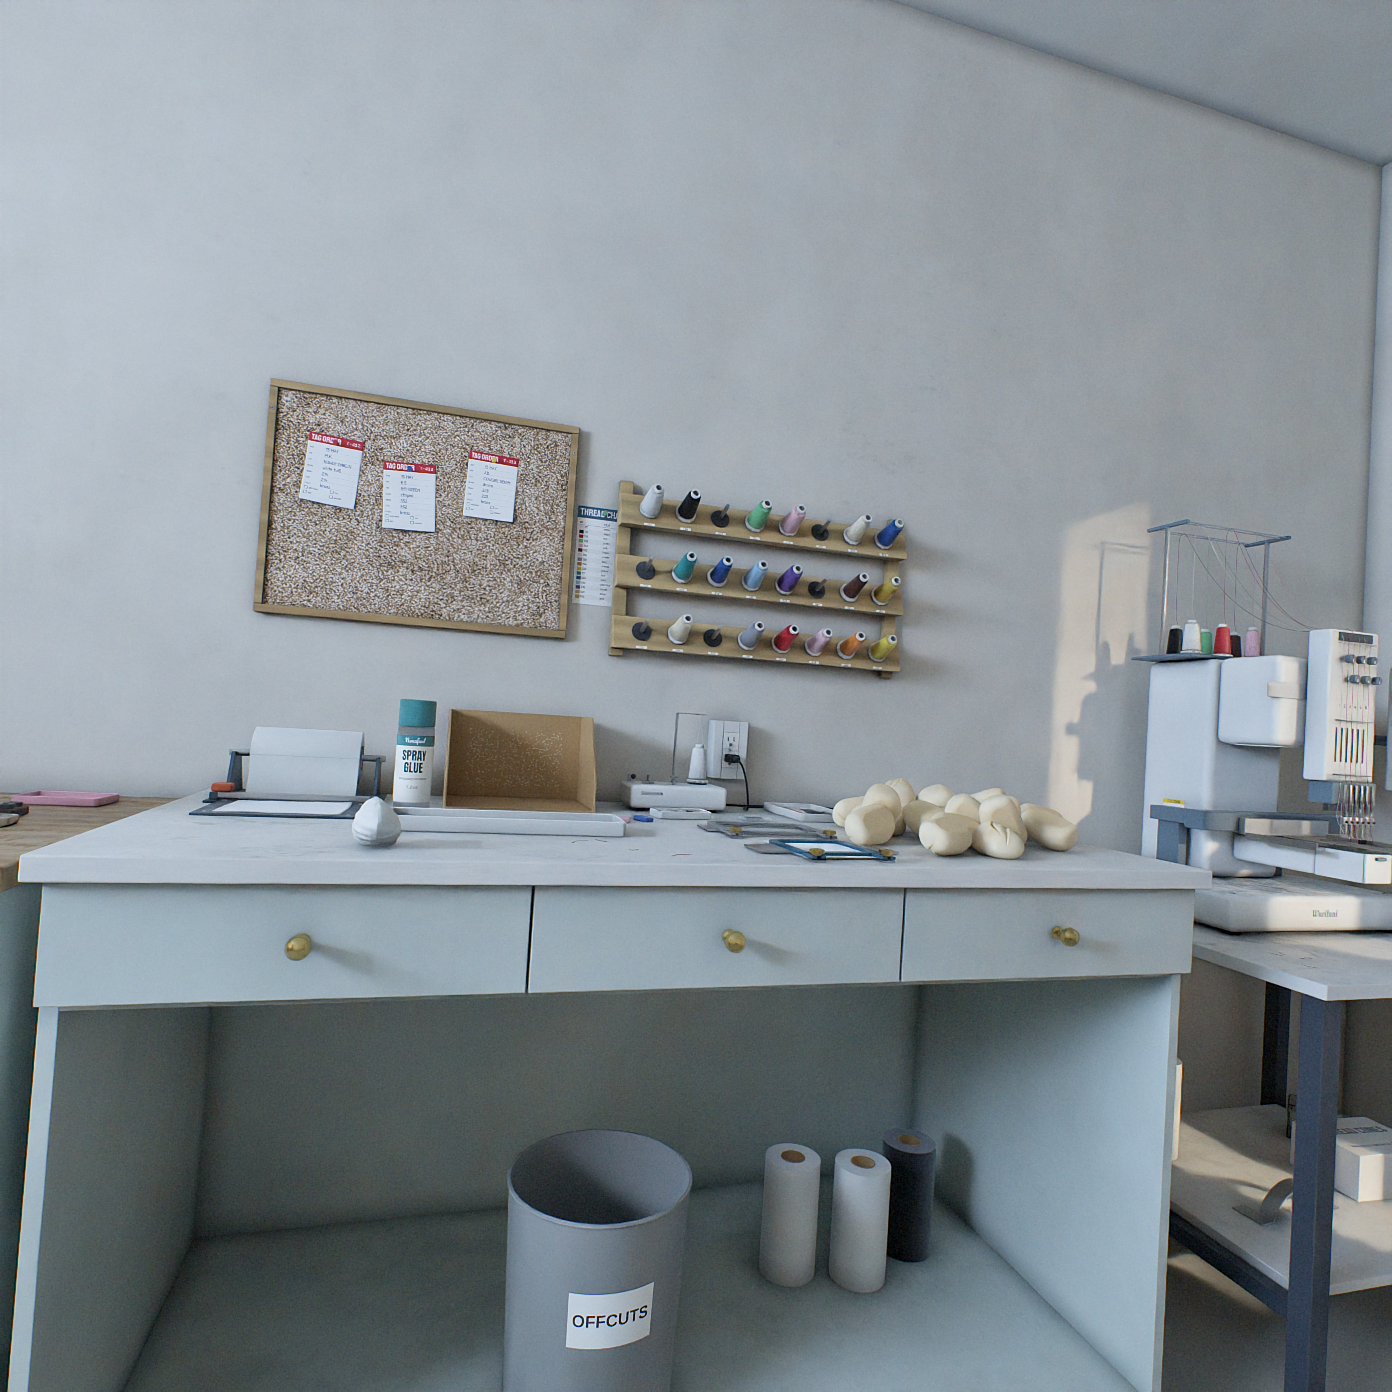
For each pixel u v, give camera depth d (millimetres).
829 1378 1298
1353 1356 1562
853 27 1943
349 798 1413
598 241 1771
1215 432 2237
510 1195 1187
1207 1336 1591
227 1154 1553
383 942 964
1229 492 2249
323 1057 1600
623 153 1788
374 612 1631
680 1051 1799
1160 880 1258
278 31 1600
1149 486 2174
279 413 1586
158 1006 917
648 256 1802
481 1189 1681
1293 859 1785
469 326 1696
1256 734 1813
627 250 1789
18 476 1477
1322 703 1753
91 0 1513
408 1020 1644
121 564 1521
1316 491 2337
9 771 1471
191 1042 1424
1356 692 1765
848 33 1939
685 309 1824
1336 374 2361
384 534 1637
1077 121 2118
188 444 1553
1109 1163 1397
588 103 1767
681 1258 1209
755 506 1867
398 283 1658
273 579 1581
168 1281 1386
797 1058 1875
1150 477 2176
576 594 1752
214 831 1070
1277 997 2175
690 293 1828
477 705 1696
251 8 1587
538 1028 1715
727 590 1796
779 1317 1426
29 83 1486
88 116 1511
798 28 1904
